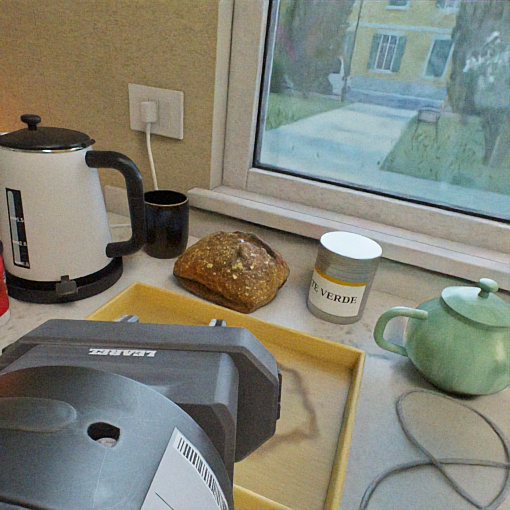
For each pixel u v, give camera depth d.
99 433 0.079
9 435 0.069
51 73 0.786
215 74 0.654
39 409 0.075
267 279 0.571
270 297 0.592
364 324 0.587
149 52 0.684
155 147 0.761
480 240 0.638
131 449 0.076
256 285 0.558
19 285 0.555
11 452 0.065
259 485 0.343
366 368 0.502
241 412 0.160
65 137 0.505
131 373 0.133
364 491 0.355
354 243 0.565
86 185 0.528
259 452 0.371
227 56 0.674
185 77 0.676
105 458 0.071
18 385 0.086
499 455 0.406
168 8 0.638
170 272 0.661
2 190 0.499
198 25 0.630
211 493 0.086
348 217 0.699
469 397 0.475
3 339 0.478
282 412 0.417
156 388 0.120
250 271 0.563
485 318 0.425
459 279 0.622
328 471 0.362
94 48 0.724
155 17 0.653
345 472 0.335
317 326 0.570
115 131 0.783
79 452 0.069
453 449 0.406
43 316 0.524
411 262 0.618
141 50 0.688
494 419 0.448
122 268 0.637
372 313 0.616
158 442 0.083
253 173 0.750
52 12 0.727
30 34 0.767
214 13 0.613
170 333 0.165
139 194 0.543
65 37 0.739
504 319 0.426
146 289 0.557
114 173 0.830
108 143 0.803
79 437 0.072
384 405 0.449
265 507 0.303
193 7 0.622
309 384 0.457
